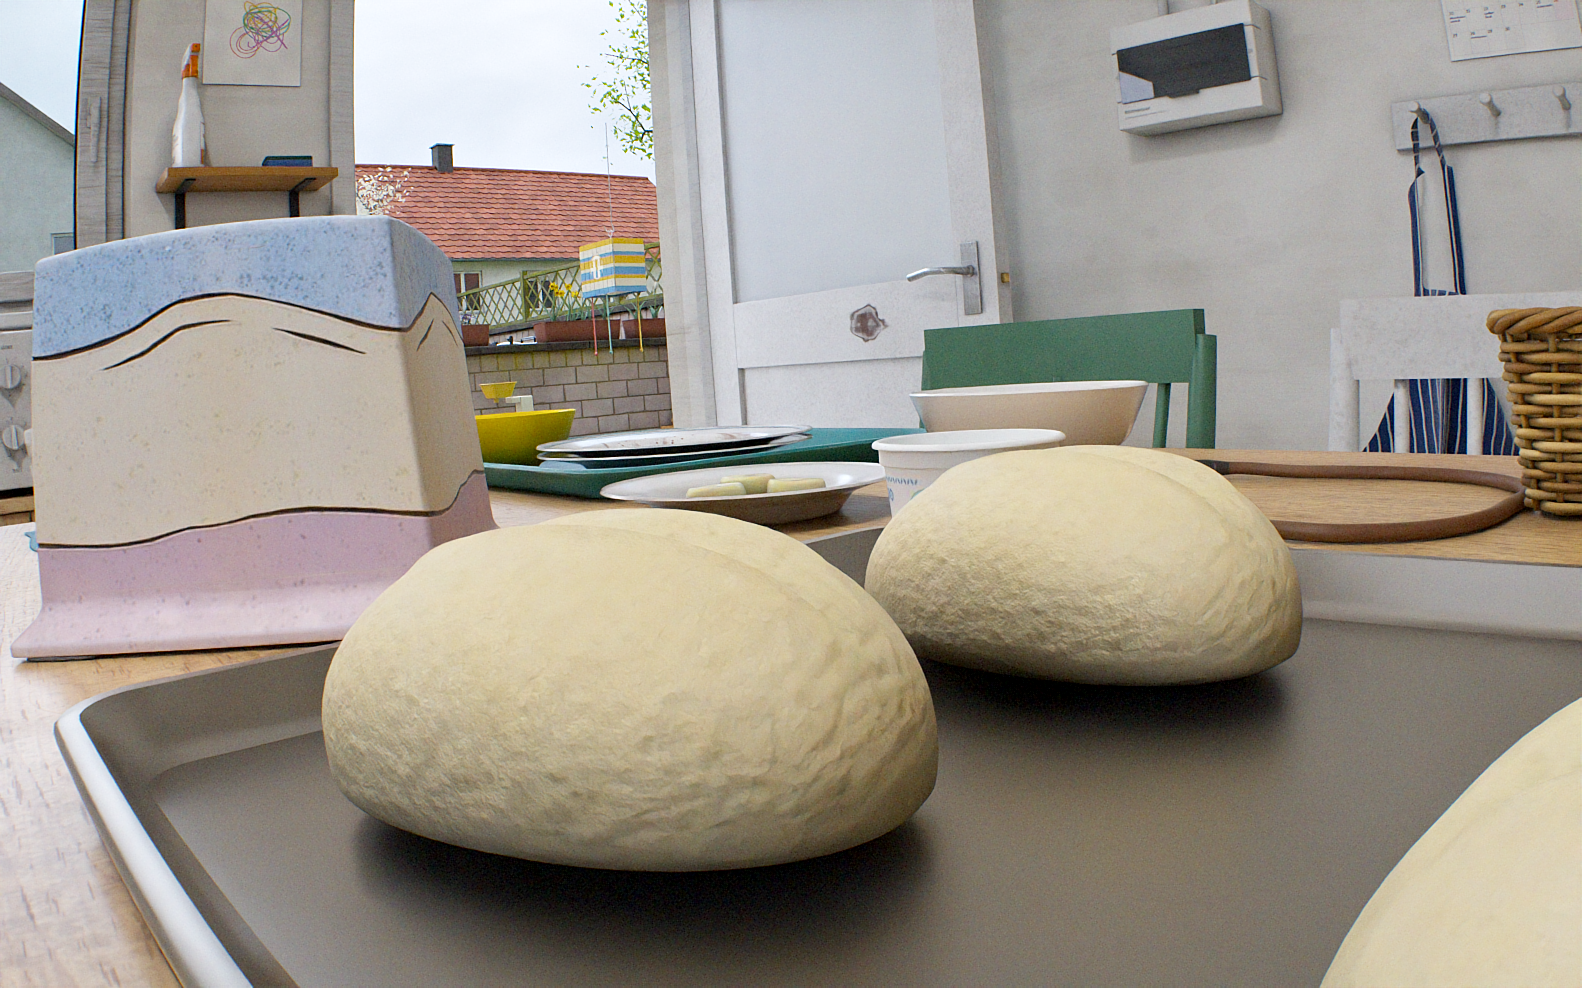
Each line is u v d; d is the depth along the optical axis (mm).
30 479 1328
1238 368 1905
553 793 129
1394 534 347
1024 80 2151
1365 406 1733
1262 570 199
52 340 283
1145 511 201
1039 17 2095
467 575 148
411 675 139
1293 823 144
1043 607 202
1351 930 75
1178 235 1954
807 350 2411
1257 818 147
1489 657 208
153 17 1692
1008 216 2238
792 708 132
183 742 195
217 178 1723
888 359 2240
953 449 375
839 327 2321
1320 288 1763
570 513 587
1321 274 1757
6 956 110
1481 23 1450
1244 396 1904
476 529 395
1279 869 131
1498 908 53
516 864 149
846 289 2288
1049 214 2162
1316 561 264
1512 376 371
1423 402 1614
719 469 603
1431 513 402
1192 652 192
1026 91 2152
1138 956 114
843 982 114
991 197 1958
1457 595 236
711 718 128
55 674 263
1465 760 156
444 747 135
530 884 142
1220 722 190
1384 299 844
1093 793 164
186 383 293
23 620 342
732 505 476
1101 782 168
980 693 221
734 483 522
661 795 127
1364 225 1683
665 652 132
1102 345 1076
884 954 120
